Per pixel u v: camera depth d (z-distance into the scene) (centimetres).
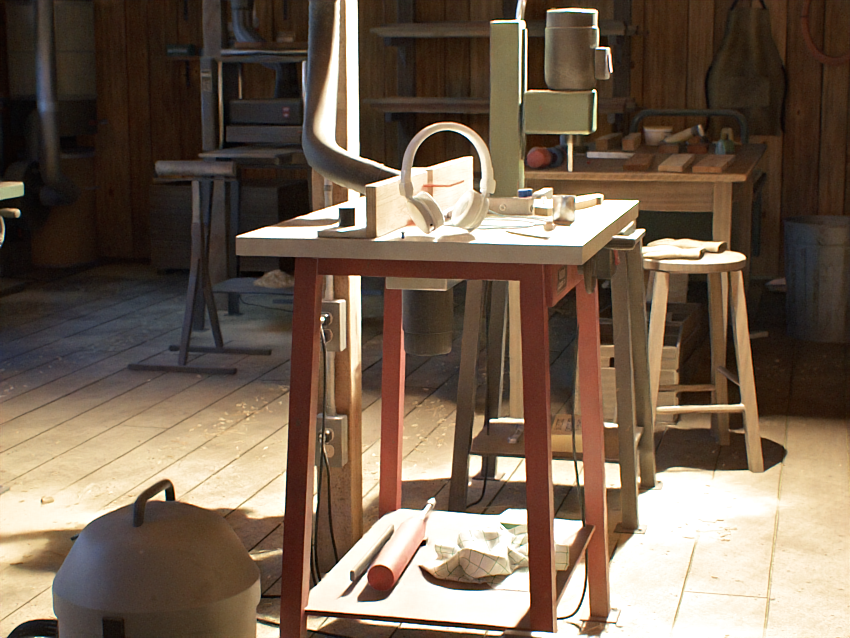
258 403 556.7
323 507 371.4
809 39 833.7
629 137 615.4
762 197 859.6
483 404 553.8
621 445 403.7
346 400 365.7
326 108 328.7
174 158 939.7
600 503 337.3
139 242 953.9
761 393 569.3
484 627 280.1
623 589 361.9
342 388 365.4
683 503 429.2
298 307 279.7
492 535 317.0
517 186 417.4
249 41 726.5
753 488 445.3
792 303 676.7
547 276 270.2
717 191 492.2
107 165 951.0
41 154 831.7
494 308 444.3
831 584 364.8
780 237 860.7
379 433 512.0
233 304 742.6
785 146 852.3
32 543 397.0
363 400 561.1
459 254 263.1
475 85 888.3
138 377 603.0
